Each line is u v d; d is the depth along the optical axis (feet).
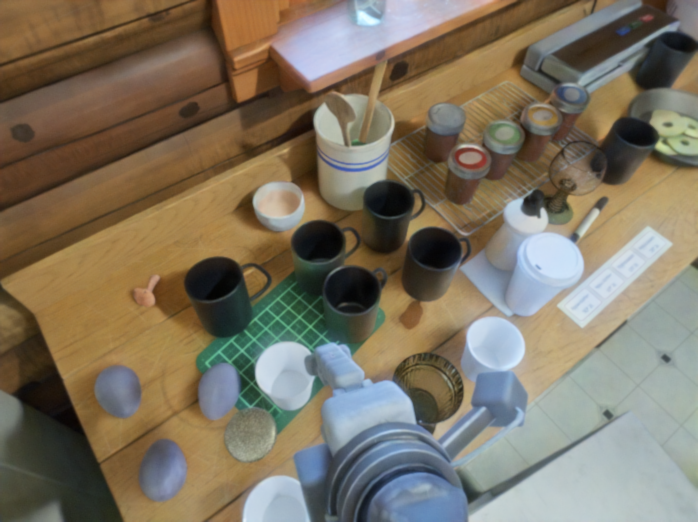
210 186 2.735
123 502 2.109
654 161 3.324
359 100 2.823
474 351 2.501
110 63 2.139
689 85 3.792
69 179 2.402
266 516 2.067
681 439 5.177
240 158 2.914
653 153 3.330
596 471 2.331
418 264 2.391
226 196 2.868
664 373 5.580
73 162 2.279
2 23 1.727
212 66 2.363
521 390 0.915
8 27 1.743
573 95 3.105
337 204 2.995
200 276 2.429
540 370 2.481
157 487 1.985
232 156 2.862
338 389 0.968
